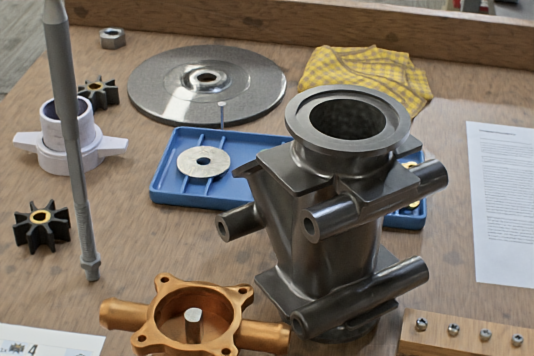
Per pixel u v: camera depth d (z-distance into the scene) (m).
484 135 0.817
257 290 0.625
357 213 0.489
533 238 0.683
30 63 2.774
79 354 0.565
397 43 0.948
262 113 0.831
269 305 0.612
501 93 0.891
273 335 0.495
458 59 0.946
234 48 0.945
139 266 0.644
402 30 0.936
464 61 0.946
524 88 0.902
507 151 0.794
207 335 0.520
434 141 0.806
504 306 0.615
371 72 0.890
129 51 0.950
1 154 0.768
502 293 0.627
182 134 0.791
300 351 0.575
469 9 1.740
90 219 0.594
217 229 0.623
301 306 0.565
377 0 3.289
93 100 0.827
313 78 0.861
